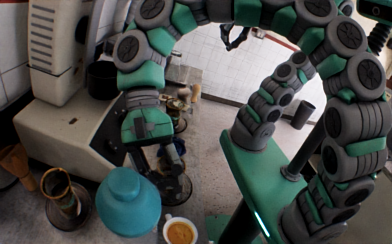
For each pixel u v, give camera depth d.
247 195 0.512
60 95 0.138
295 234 0.383
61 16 0.089
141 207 0.126
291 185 0.608
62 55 0.122
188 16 0.233
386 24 0.419
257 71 2.592
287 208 0.460
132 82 0.193
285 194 0.553
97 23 0.186
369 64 0.276
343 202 0.317
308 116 3.092
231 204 1.249
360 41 0.279
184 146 0.428
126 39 0.180
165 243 0.213
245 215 0.628
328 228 0.350
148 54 0.205
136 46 0.186
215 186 1.319
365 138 0.291
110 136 0.230
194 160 0.437
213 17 0.257
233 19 0.281
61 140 0.122
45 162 0.099
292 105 3.241
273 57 2.583
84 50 0.176
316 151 1.764
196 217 0.302
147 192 0.144
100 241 0.120
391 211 0.881
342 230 0.373
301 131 3.216
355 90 0.269
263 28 0.324
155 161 0.353
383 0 0.385
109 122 0.242
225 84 2.471
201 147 1.614
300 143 2.791
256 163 0.621
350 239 1.020
